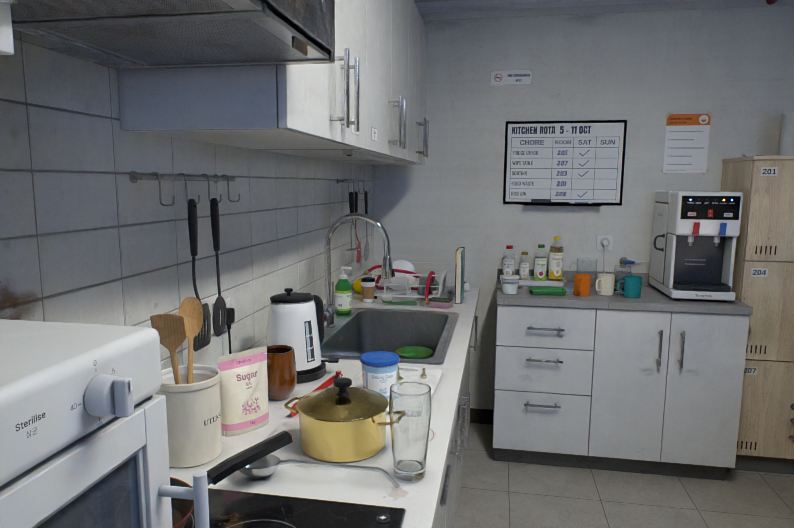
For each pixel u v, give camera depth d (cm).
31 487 37.0
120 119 110.0
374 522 90.4
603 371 272.9
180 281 133.1
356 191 269.1
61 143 95.8
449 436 123.0
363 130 162.1
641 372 269.9
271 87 104.1
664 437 272.3
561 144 311.9
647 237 311.9
